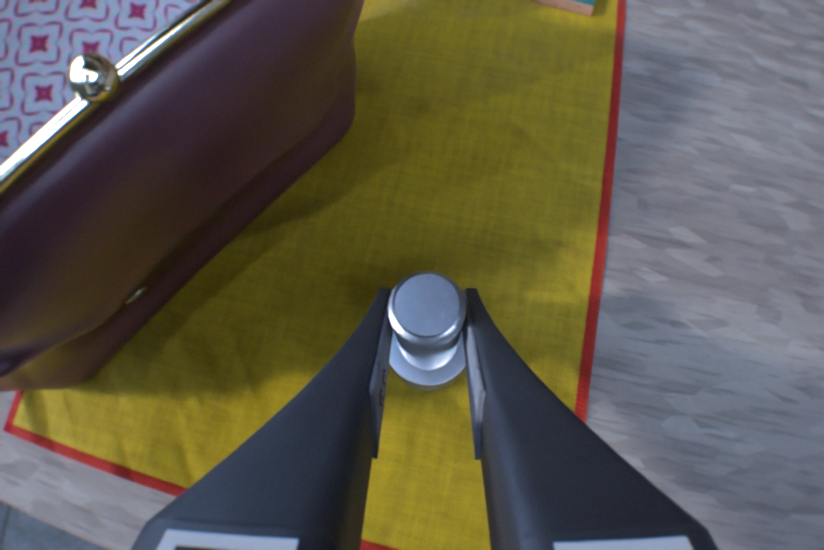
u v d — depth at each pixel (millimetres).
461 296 121
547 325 183
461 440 170
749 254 192
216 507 64
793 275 189
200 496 65
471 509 163
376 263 193
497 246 194
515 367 100
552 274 190
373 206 201
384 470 167
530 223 198
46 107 172
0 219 93
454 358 159
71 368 168
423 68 225
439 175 206
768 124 214
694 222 198
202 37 106
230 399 176
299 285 190
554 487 68
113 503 165
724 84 222
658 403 174
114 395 177
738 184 203
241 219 191
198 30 103
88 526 162
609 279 190
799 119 215
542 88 220
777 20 237
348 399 89
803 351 179
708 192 202
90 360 172
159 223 129
